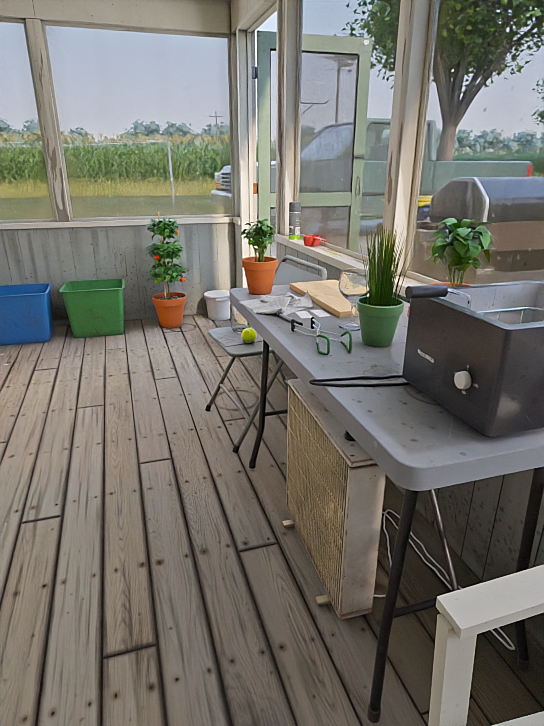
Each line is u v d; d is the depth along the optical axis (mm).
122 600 1426
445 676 649
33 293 3673
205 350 3369
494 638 1310
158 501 1849
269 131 3585
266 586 1474
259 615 1377
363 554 1276
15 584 1481
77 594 1446
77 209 3709
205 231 3978
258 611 1389
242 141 3591
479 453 787
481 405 806
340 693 1174
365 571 1300
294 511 1691
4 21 3189
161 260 3751
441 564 1554
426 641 1303
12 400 2650
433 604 1093
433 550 1610
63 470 2038
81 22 3280
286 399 2658
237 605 1410
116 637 1314
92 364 3134
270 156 3668
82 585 1477
